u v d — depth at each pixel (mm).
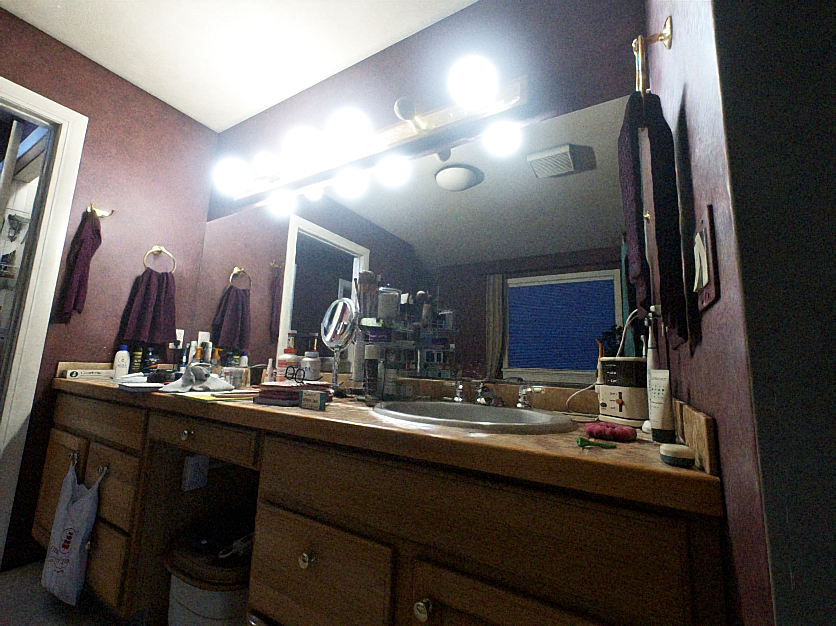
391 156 1606
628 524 502
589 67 1210
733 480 396
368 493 726
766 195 340
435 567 638
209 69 1899
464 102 1383
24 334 1607
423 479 670
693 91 498
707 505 450
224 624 1036
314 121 1926
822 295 311
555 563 540
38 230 1667
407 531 670
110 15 1616
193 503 1340
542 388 1026
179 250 2191
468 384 1249
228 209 2232
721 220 390
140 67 1903
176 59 1843
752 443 326
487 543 594
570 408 1073
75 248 1760
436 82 1538
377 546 702
